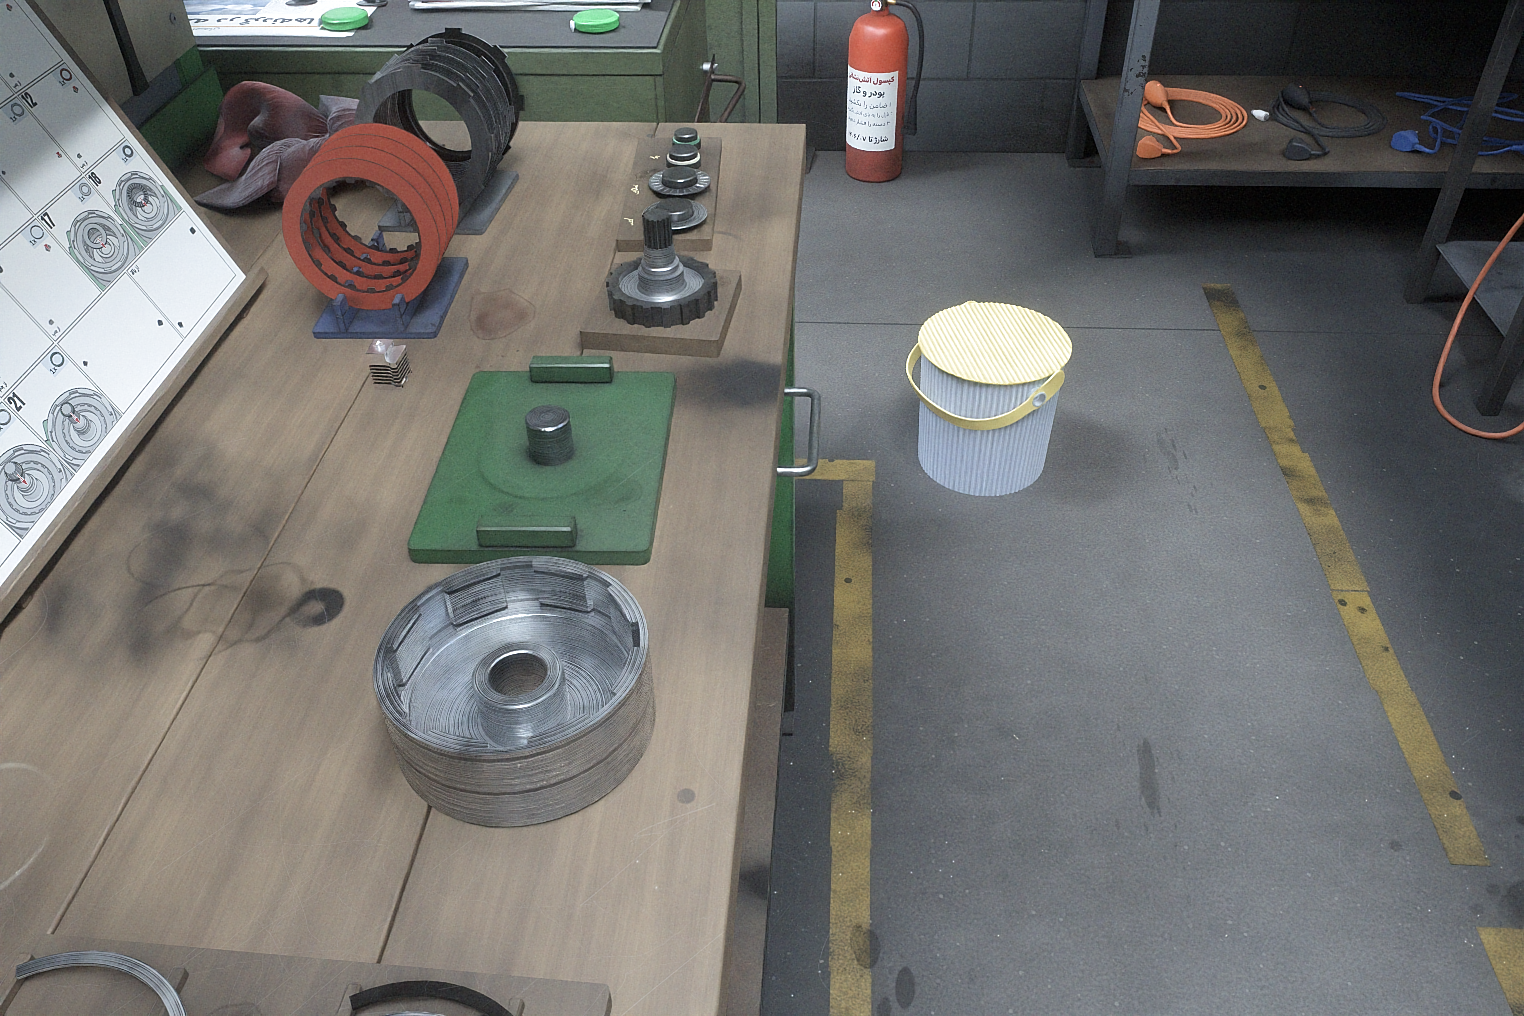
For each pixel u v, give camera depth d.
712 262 1.063
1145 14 2.508
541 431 0.806
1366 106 2.951
